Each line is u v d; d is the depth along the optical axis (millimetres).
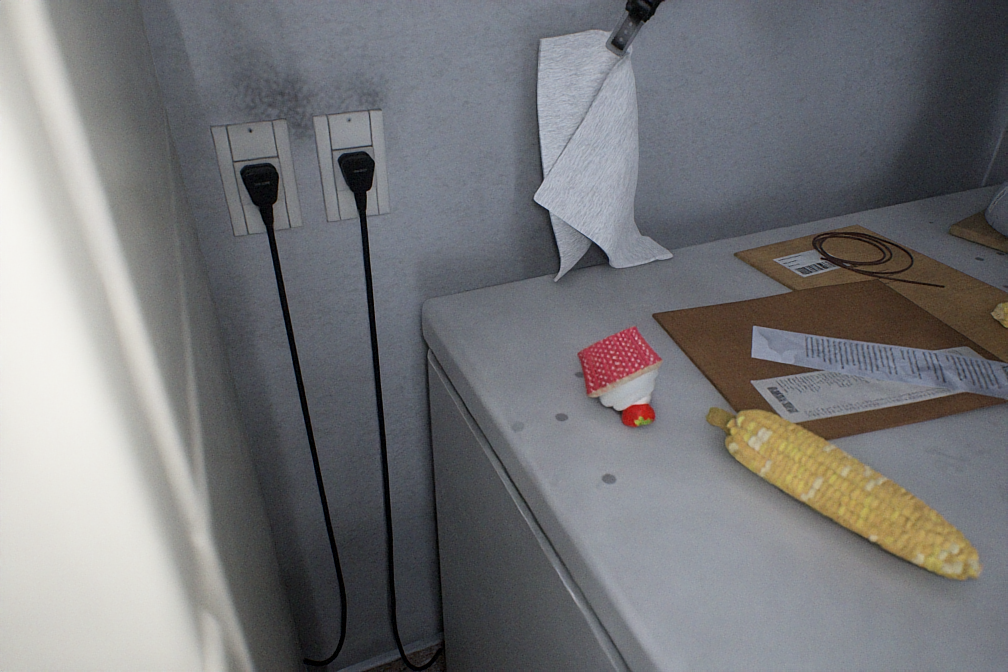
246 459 613
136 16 468
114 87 227
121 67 269
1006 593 445
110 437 113
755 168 1004
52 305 98
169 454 185
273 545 833
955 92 1092
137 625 128
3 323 92
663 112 892
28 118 101
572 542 494
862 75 996
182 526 158
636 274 811
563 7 769
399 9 702
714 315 725
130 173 216
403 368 931
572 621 527
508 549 644
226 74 669
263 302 803
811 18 910
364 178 740
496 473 629
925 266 824
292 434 913
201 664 149
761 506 506
